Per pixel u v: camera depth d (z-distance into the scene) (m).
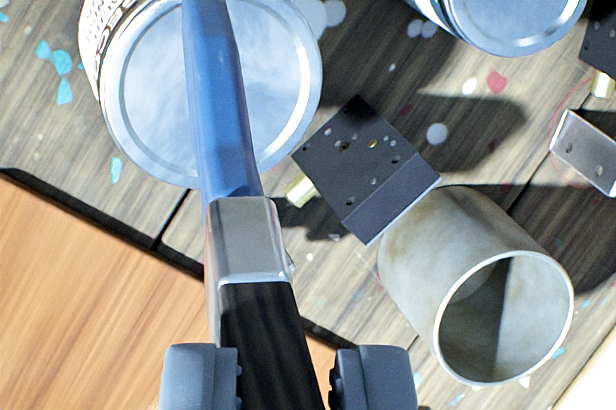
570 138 0.719
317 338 0.748
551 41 0.585
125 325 0.690
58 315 0.671
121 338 0.694
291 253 0.718
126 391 0.714
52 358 0.685
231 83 0.252
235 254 0.194
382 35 0.661
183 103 0.519
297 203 0.667
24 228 0.636
